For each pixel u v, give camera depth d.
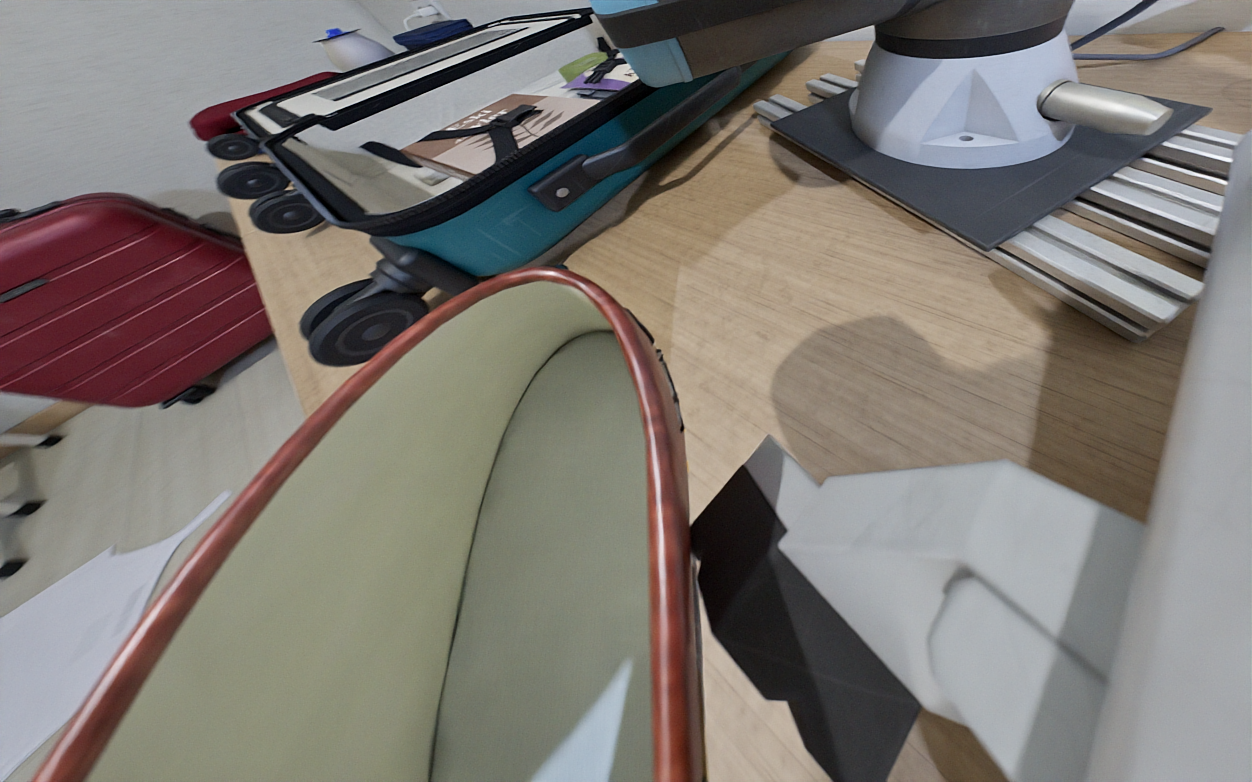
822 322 0.189
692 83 0.339
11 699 0.591
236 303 1.002
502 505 0.057
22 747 0.545
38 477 0.925
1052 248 0.168
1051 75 0.185
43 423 1.034
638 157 0.268
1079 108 0.175
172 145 1.116
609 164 0.259
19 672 0.617
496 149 0.345
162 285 0.903
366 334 0.208
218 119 0.630
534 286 0.051
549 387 0.069
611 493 0.059
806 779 0.093
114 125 1.037
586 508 0.058
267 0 1.202
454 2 0.996
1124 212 0.184
